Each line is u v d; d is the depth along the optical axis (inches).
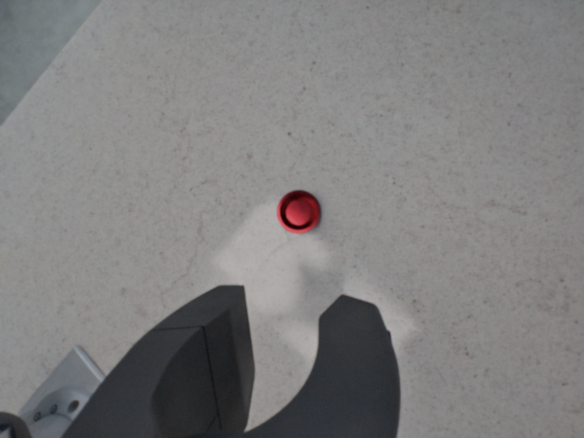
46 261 14.97
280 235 13.08
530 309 11.23
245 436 2.65
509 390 11.11
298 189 13.12
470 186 11.96
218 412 4.74
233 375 4.99
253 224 13.33
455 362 11.50
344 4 13.50
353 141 12.90
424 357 11.70
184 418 3.83
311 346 12.46
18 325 14.92
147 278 13.96
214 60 14.35
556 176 11.47
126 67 15.16
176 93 14.54
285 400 12.44
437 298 11.81
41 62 51.86
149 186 14.35
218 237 13.55
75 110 15.46
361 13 13.33
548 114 11.70
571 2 11.90
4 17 54.23
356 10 13.38
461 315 11.61
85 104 15.38
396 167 12.50
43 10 52.81
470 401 11.30
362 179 12.70
